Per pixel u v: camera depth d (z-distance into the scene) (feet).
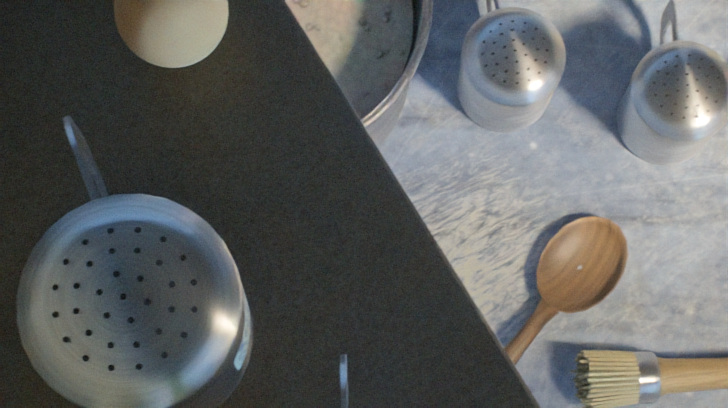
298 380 2.199
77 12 2.293
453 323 2.213
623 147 4.428
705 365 4.228
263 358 2.205
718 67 4.135
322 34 4.070
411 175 4.415
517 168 4.418
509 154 4.425
